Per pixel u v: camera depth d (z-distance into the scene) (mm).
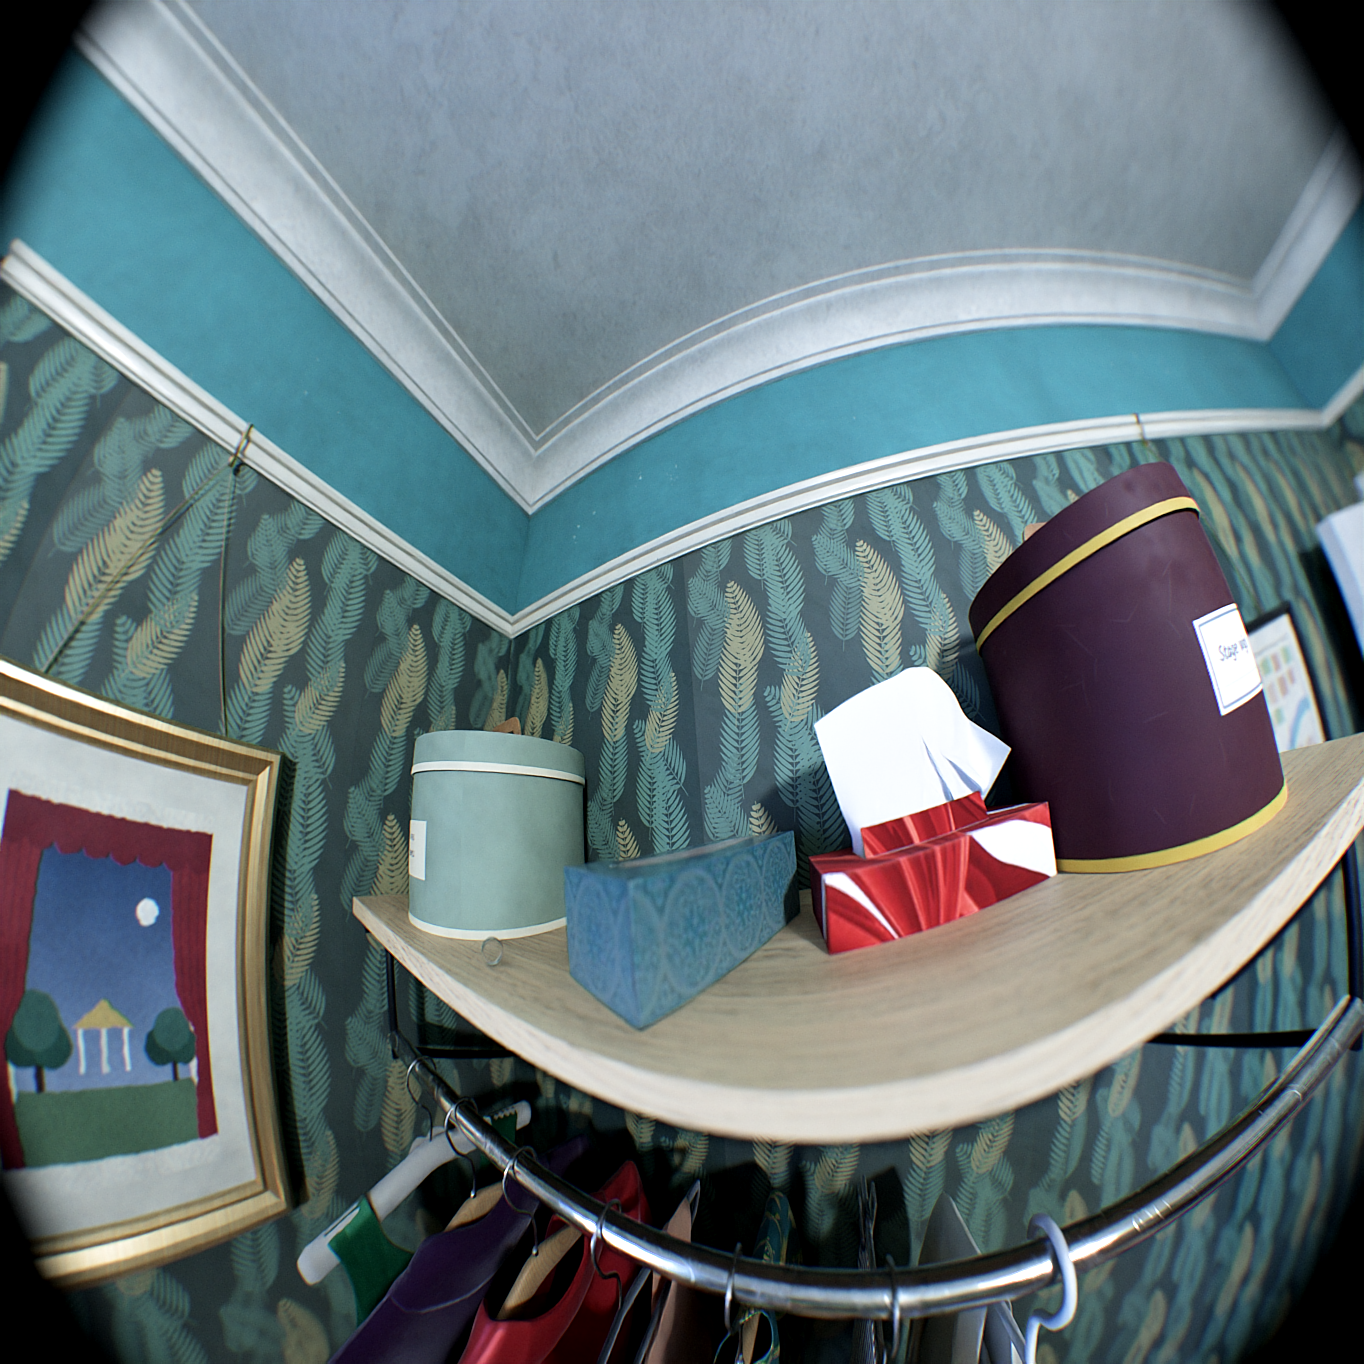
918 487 466
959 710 273
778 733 481
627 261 503
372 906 295
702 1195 319
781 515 559
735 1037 141
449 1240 119
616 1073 124
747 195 405
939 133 230
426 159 236
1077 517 137
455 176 281
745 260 515
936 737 258
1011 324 414
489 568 756
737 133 314
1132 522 99
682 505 671
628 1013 163
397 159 210
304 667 308
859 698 294
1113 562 115
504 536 820
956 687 380
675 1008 175
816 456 567
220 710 178
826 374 608
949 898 187
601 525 766
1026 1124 171
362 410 399
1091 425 294
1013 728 225
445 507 623
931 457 449
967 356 466
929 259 432
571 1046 138
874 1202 145
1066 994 66
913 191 335
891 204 370
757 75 232
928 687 274
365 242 281
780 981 191
